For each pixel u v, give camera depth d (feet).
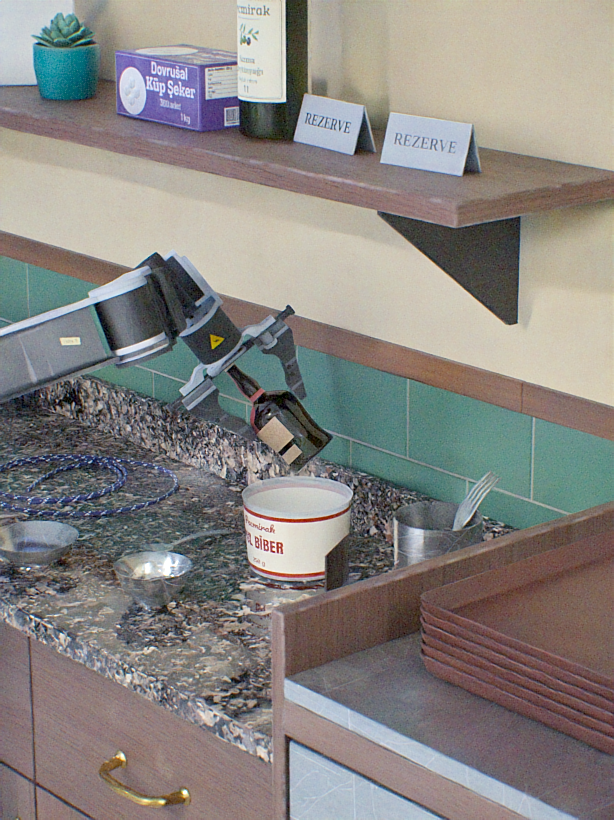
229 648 7.201
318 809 6.167
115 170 9.260
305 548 7.748
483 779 5.571
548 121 7.241
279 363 8.628
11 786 7.949
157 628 7.371
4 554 7.891
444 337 7.845
